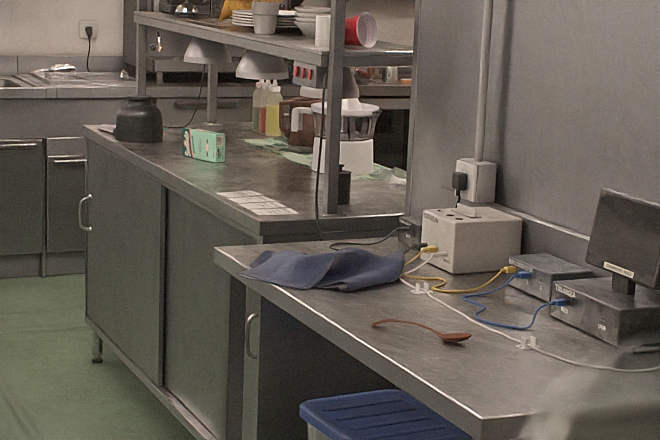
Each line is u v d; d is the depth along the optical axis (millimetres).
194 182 3907
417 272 2928
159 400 4761
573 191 2841
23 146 6180
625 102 2666
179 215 4132
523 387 2179
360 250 2878
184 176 4000
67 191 6341
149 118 4612
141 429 4473
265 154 4482
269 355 3498
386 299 2691
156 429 4478
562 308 2577
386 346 2373
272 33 3980
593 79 2759
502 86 3078
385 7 7515
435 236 2979
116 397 4774
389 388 3666
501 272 2960
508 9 3040
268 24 3962
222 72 7175
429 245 3006
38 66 6772
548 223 2900
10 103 6151
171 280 4235
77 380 4939
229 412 3129
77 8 6819
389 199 3768
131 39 6766
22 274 6393
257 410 3516
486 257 2945
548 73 2906
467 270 2932
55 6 6772
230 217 3598
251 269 2878
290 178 4041
